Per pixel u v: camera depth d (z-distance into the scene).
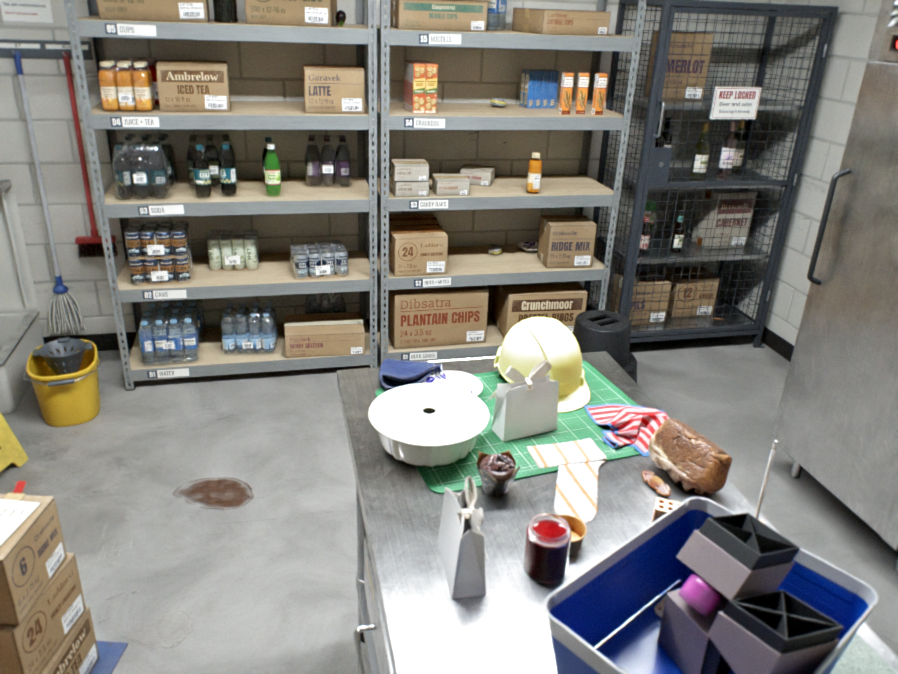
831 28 3.611
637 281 4.157
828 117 3.775
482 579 1.215
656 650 1.132
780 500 2.985
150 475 2.971
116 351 3.956
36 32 3.299
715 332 4.210
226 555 2.571
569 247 3.851
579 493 1.484
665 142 3.939
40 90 3.393
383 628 1.212
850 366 2.641
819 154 3.851
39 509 1.837
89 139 3.092
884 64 2.418
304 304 4.113
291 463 3.085
